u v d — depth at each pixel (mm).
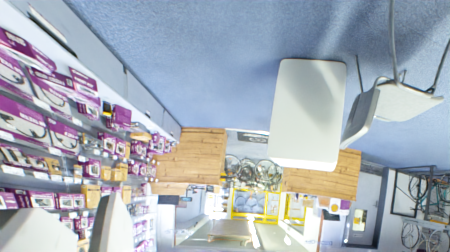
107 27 1217
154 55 1374
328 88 1454
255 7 964
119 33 1235
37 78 1292
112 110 1739
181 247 4669
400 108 1214
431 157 3581
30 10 1007
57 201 1361
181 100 2256
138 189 2947
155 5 1030
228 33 1150
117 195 72
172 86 1866
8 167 1085
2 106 1155
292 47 1279
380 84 991
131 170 2551
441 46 1051
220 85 1934
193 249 4685
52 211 1481
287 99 1504
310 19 1005
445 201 4271
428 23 943
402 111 1250
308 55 1367
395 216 5688
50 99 1339
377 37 1067
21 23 1017
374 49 1177
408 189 5600
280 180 8040
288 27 1079
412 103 1096
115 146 2014
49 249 62
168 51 1327
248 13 1000
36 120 1267
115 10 1109
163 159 3432
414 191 5661
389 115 1344
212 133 3541
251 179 7084
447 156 3237
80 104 1545
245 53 1371
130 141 2550
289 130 1556
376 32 1032
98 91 1417
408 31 994
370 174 5483
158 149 2872
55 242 65
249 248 5711
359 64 1391
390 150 3805
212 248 4908
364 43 1138
